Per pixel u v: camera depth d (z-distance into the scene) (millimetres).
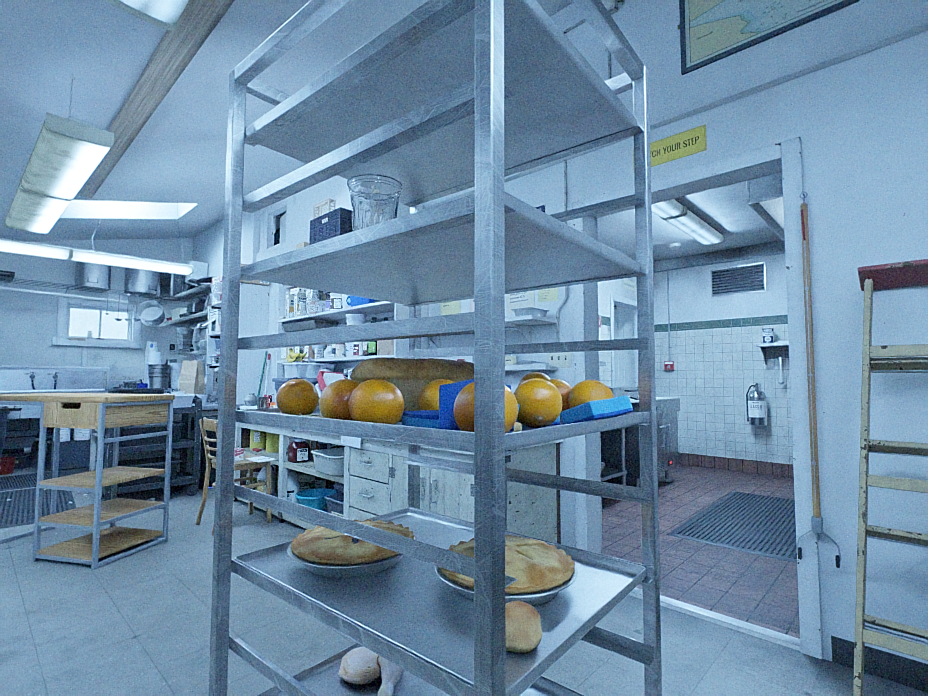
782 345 5221
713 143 2246
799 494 1945
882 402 1792
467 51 686
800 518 1939
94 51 2502
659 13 2403
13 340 5941
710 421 5918
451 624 685
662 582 2578
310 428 742
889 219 1802
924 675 1681
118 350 6719
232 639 869
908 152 1774
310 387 900
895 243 1787
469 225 606
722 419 5825
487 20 521
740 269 5761
